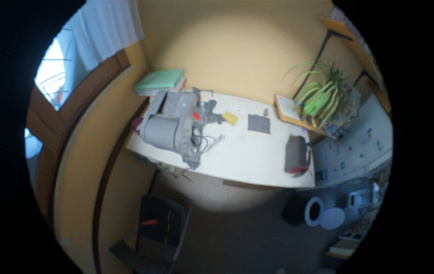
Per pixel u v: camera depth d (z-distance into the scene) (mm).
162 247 730
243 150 562
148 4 201
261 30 322
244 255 692
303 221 626
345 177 353
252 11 238
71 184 189
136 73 567
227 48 480
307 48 281
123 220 572
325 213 507
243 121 661
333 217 369
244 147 571
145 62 602
